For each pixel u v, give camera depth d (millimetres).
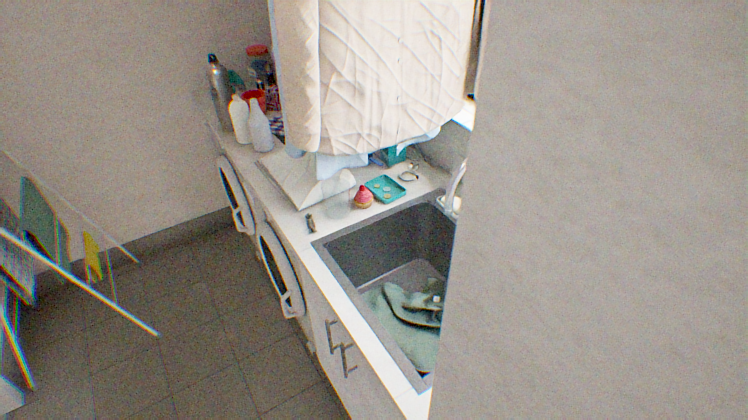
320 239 1299
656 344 309
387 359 992
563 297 375
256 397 1853
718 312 261
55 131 1897
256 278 2370
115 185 2176
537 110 324
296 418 1782
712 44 214
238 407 1820
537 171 346
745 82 208
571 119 301
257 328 2121
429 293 1394
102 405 1836
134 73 1936
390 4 951
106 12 1755
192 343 2062
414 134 1225
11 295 2156
